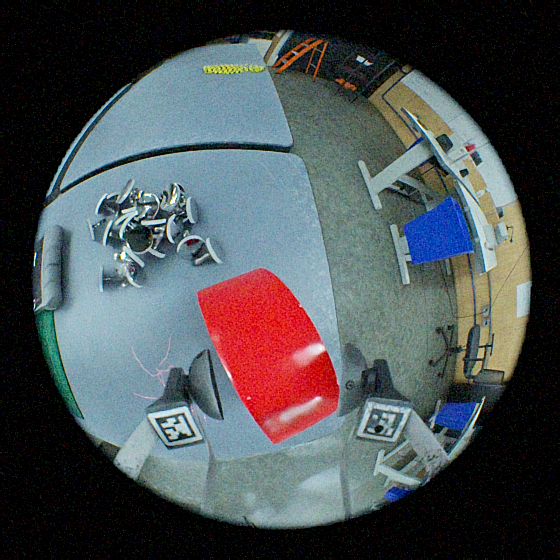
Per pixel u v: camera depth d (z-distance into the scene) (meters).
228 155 0.240
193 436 0.055
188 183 0.216
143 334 0.173
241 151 0.247
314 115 1.415
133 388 0.153
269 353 0.089
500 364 0.785
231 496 0.626
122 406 0.139
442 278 1.601
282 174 0.261
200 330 0.196
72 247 0.143
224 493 0.623
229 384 0.194
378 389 0.062
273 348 0.090
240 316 0.098
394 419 0.050
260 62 0.352
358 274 1.192
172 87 0.227
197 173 0.221
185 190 0.213
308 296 0.241
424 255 0.914
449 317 1.577
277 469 0.803
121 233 0.144
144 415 0.149
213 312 0.100
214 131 0.240
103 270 0.150
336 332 0.245
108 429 0.111
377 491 0.954
